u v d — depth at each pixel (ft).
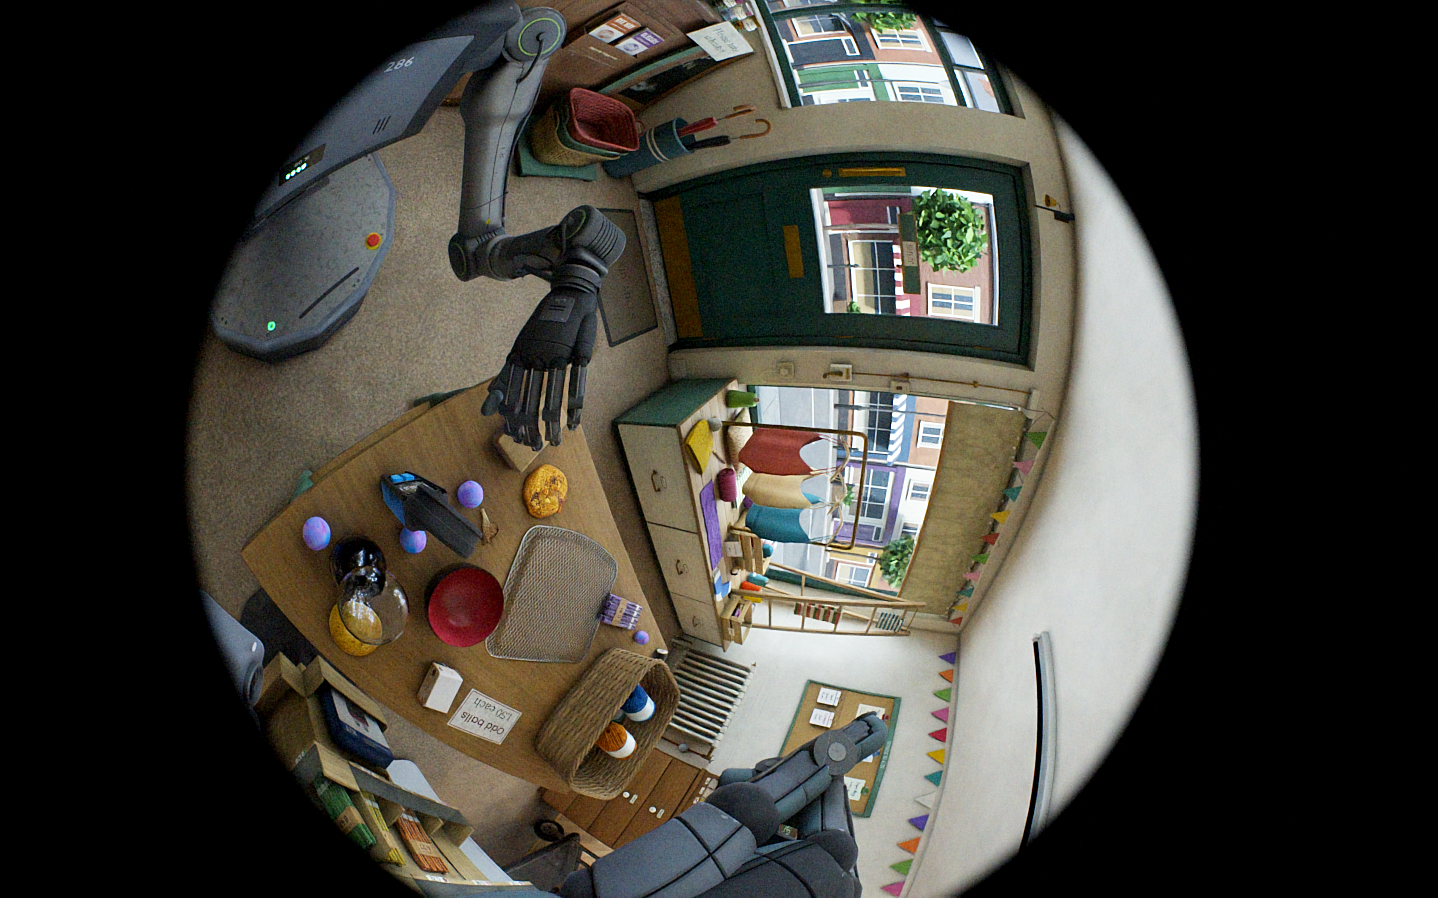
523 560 1.616
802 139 3.404
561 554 1.854
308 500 0.672
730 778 0.386
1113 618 1.399
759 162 4.165
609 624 2.164
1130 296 1.142
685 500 5.481
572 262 1.144
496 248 1.402
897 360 4.688
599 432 5.368
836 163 3.704
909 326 4.650
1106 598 1.645
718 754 5.702
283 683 0.768
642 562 6.809
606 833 3.359
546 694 1.747
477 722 1.272
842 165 3.679
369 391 2.285
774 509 5.975
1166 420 0.899
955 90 1.772
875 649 7.122
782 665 7.444
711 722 6.439
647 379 6.295
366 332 2.124
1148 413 1.206
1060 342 2.917
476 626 1.226
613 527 2.247
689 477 5.119
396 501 0.778
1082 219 1.533
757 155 3.857
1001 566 5.181
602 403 5.343
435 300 2.722
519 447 1.439
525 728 1.569
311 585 0.654
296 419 1.607
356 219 1.244
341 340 1.901
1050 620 2.792
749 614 7.482
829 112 2.926
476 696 1.297
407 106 0.482
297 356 1.507
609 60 1.805
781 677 7.157
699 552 6.036
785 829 3.830
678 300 6.438
